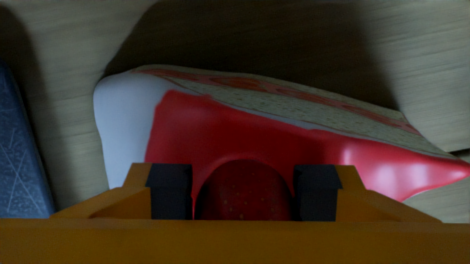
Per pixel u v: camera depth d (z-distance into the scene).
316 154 0.157
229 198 0.140
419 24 0.213
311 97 0.199
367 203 0.129
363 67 0.218
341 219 0.138
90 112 0.224
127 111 0.177
